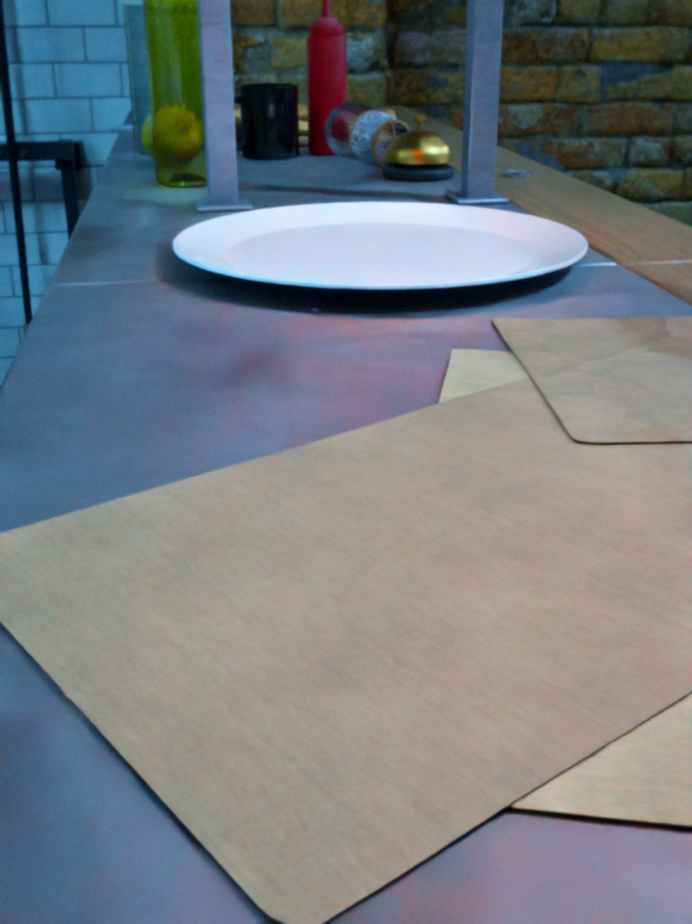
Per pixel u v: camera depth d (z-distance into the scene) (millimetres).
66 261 857
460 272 785
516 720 296
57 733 296
